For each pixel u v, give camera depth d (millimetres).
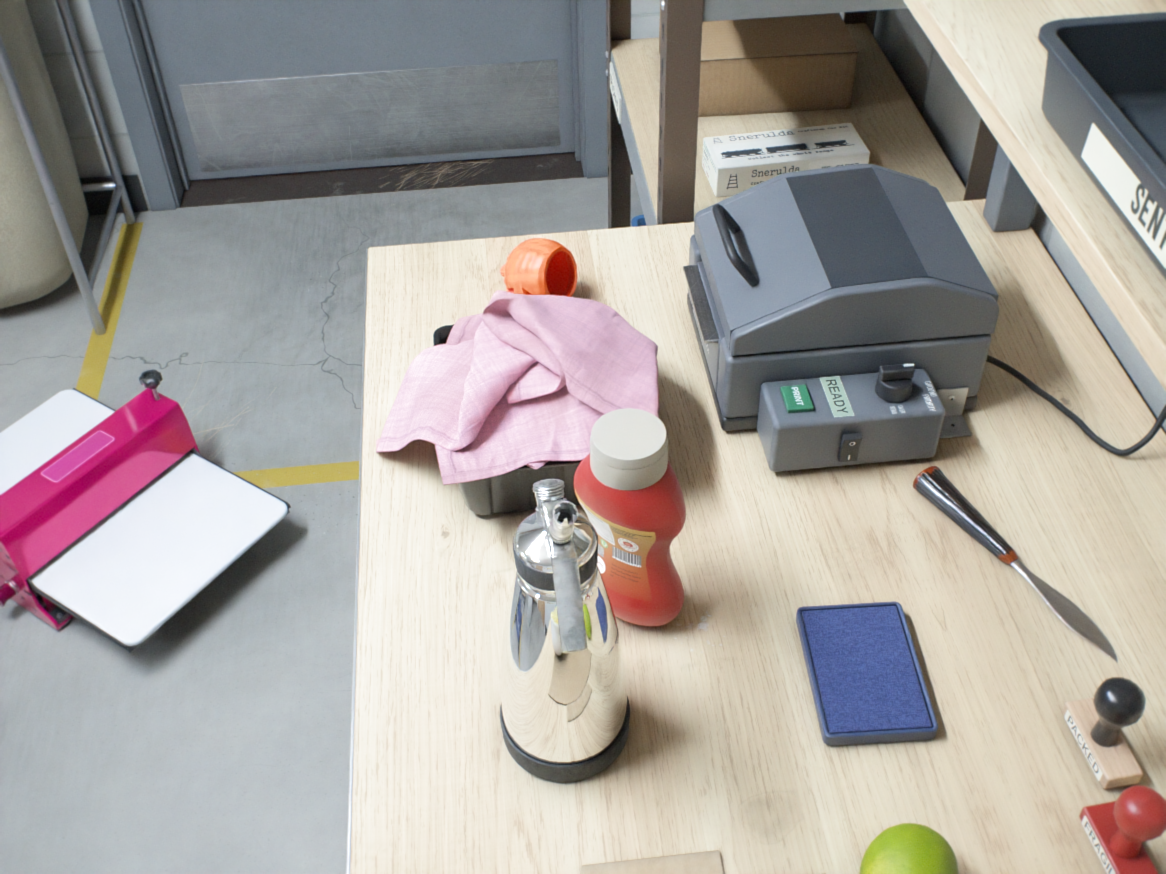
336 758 1926
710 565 1011
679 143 1344
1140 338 585
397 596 993
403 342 1223
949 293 1038
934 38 810
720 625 967
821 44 1614
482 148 3143
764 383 1077
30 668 2059
